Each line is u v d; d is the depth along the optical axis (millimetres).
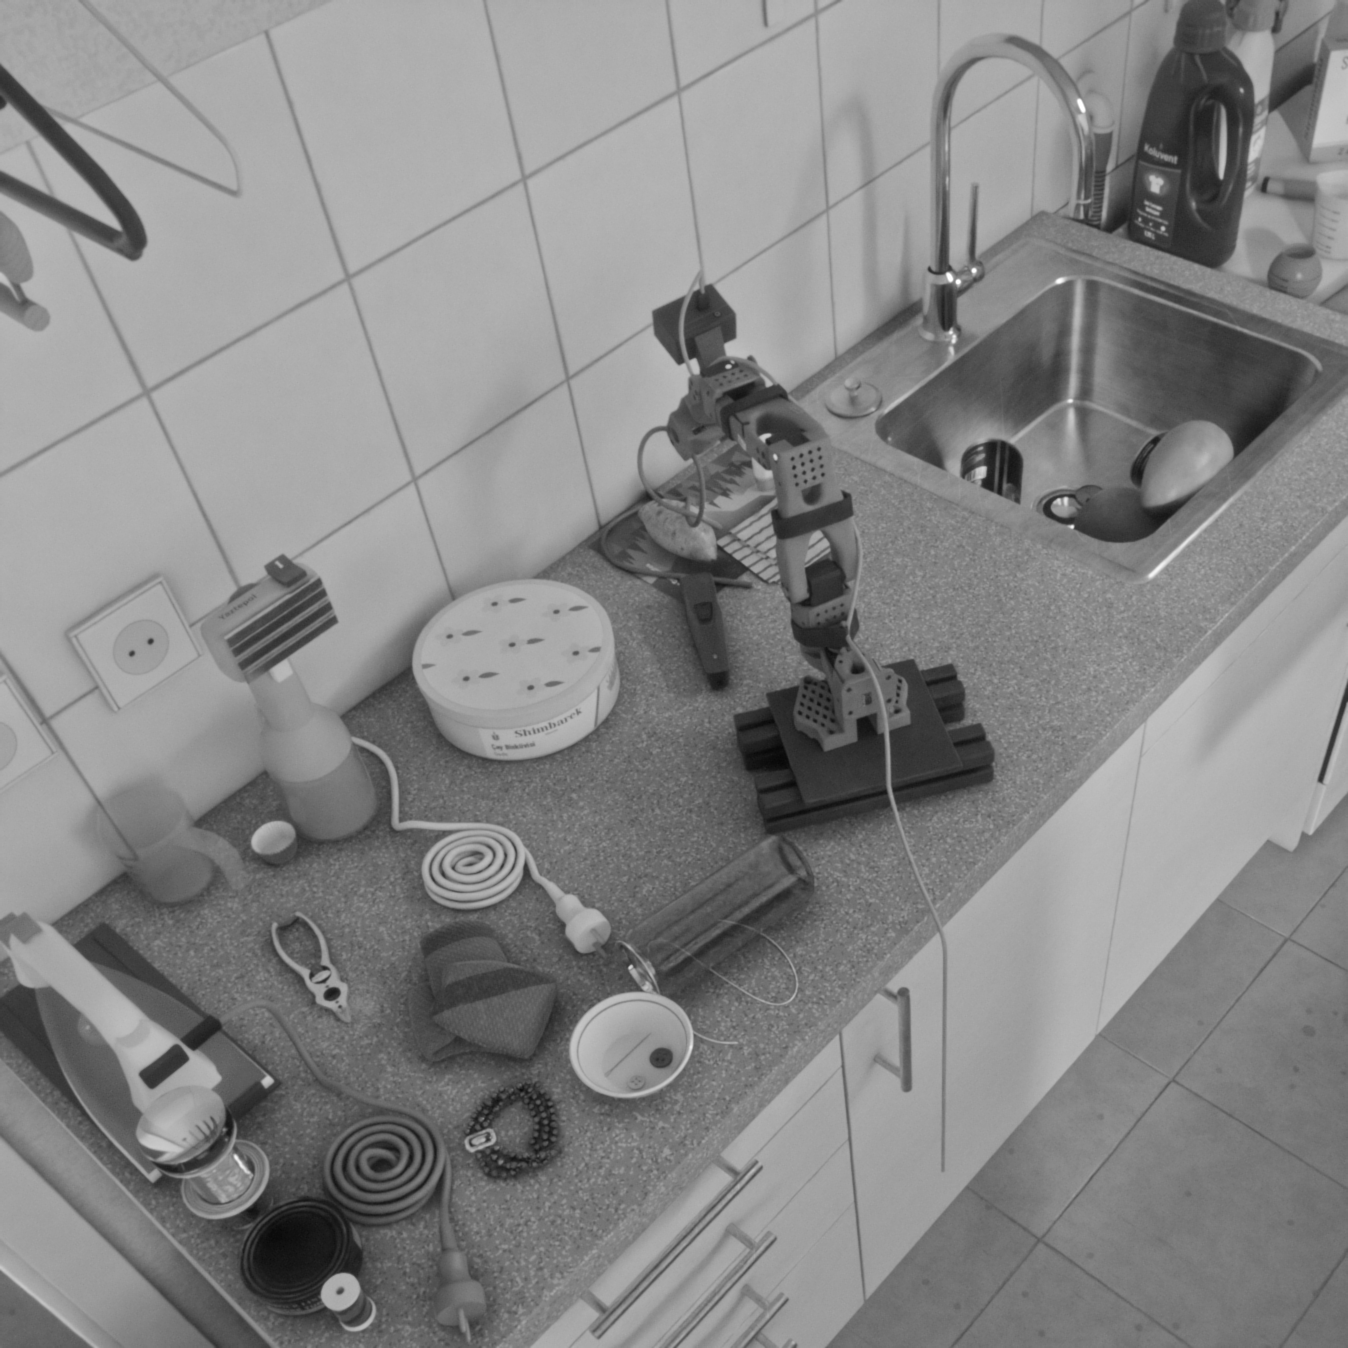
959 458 1903
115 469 1184
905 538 1603
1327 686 2095
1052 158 1959
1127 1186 2110
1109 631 1494
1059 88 1499
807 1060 1250
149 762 1348
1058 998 1855
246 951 1320
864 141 1663
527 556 1585
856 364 1801
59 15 994
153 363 1164
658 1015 1226
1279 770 2125
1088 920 1788
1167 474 1624
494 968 1238
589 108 1358
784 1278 1600
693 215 1524
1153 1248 2051
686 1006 1253
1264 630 1750
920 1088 1627
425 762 1447
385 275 1283
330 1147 1177
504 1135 1189
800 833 1360
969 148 1814
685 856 1353
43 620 1201
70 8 997
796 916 1303
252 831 1407
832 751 1356
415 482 1422
